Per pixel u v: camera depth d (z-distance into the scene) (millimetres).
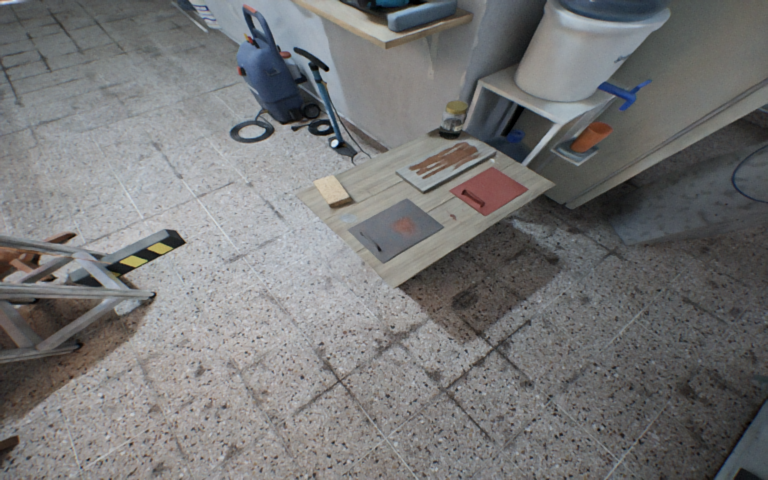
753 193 778
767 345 1011
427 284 1131
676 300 1098
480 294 1109
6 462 831
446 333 1030
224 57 2070
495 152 702
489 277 1148
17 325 922
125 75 1939
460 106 648
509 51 733
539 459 838
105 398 918
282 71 1352
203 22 2318
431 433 871
